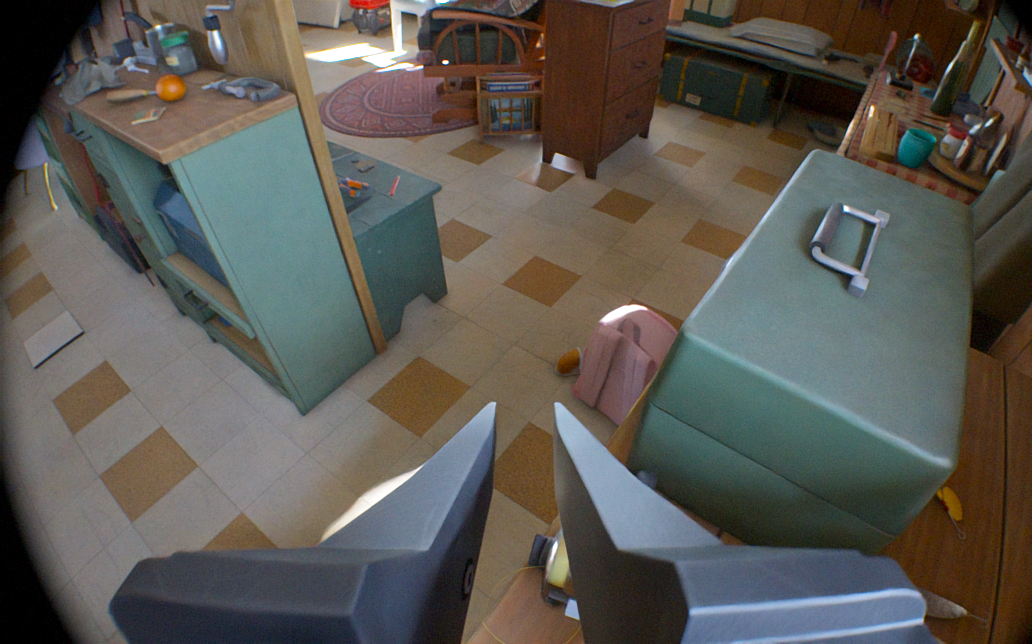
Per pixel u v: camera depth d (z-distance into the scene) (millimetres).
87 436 1350
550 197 2349
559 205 2303
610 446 484
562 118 2358
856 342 328
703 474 393
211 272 1289
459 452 97
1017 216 546
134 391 1478
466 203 2287
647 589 58
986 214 661
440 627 77
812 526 350
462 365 1611
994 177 989
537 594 388
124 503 1218
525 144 2728
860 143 1215
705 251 2095
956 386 303
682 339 333
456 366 1608
